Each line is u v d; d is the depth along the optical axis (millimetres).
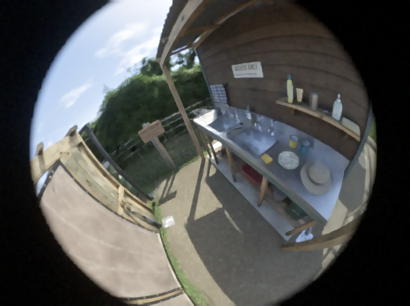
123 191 1139
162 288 334
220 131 1577
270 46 491
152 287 282
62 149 358
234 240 1003
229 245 967
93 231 341
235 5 276
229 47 835
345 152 303
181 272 739
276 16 206
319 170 412
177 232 1280
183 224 1373
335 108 270
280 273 374
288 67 505
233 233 1084
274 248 710
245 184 1599
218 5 274
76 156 544
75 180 433
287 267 396
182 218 1458
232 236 1055
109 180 1012
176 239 1188
